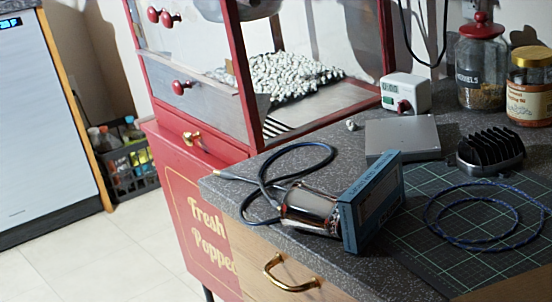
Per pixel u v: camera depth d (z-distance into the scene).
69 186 2.657
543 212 0.964
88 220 2.768
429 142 1.130
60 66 2.483
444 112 1.308
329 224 0.916
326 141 1.219
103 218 2.776
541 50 1.201
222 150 1.381
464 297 0.808
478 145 1.070
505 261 0.874
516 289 0.817
